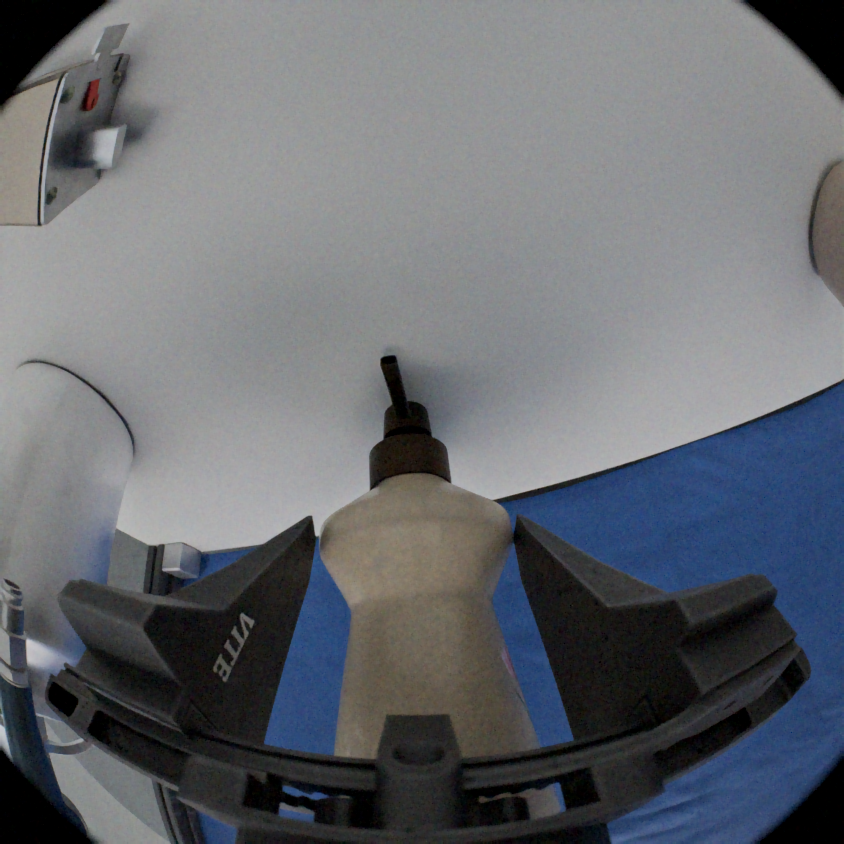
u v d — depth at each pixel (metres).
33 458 0.087
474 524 0.107
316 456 0.187
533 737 0.080
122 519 0.246
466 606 0.101
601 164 0.081
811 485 0.164
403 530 0.102
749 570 0.159
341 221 0.094
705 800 0.081
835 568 0.124
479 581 0.107
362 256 0.104
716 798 0.077
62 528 0.093
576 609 0.080
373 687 0.084
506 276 0.114
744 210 0.084
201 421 0.156
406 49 0.055
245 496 0.218
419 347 0.136
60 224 0.065
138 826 0.162
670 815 0.087
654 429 0.197
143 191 0.070
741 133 0.059
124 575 0.465
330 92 0.062
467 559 0.105
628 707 0.053
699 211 0.089
